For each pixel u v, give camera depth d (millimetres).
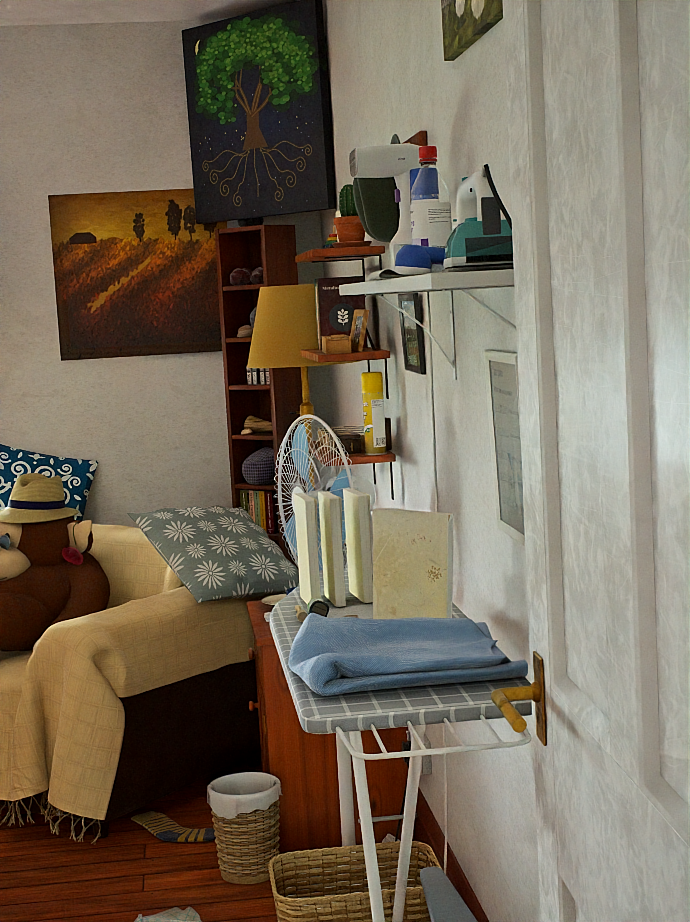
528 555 1734
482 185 2101
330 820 3895
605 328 1322
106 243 5304
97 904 3637
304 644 2351
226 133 5140
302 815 3885
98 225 5294
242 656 4450
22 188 5284
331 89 4816
